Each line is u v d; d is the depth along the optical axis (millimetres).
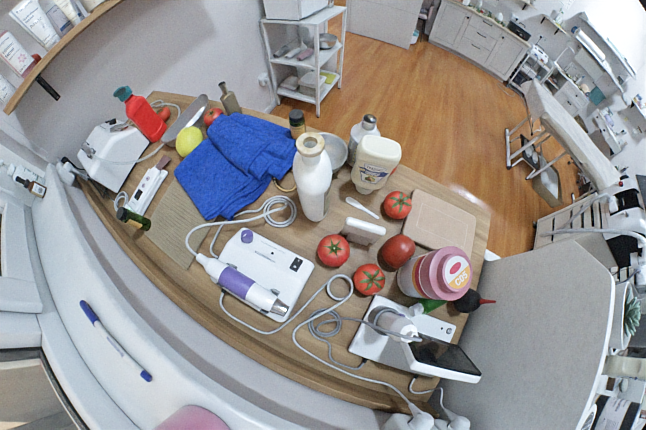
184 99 564
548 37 944
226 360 247
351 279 384
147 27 397
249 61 1065
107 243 309
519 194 1358
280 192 441
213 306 367
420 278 279
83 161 346
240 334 329
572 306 119
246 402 146
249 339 329
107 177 390
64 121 296
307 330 354
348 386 296
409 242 342
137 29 366
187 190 416
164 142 456
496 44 1495
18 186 148
